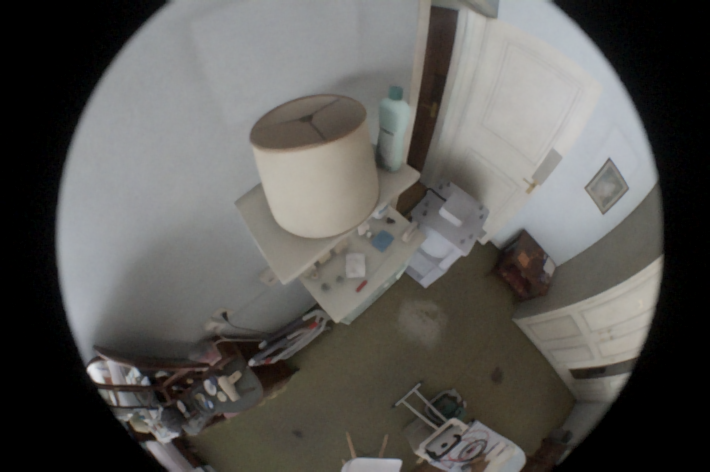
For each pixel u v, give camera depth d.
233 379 0.720
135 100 0.094
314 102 0.358
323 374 1.409
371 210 0.438
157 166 0.230
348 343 1.550
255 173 0.471
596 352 0.460
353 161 0.305
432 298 1.720
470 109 1.113
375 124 0.671
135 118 0.119
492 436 0.448
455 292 1.733
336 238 0.416
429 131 1.741
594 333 0.520
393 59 0.458
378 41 0.369
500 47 0.540
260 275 0.787
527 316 1.283
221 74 0.214
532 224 1.371
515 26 0.347
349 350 1.520
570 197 0.873
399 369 1.423
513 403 1.041
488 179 1.411
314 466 0.843
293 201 0.328
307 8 0.189
